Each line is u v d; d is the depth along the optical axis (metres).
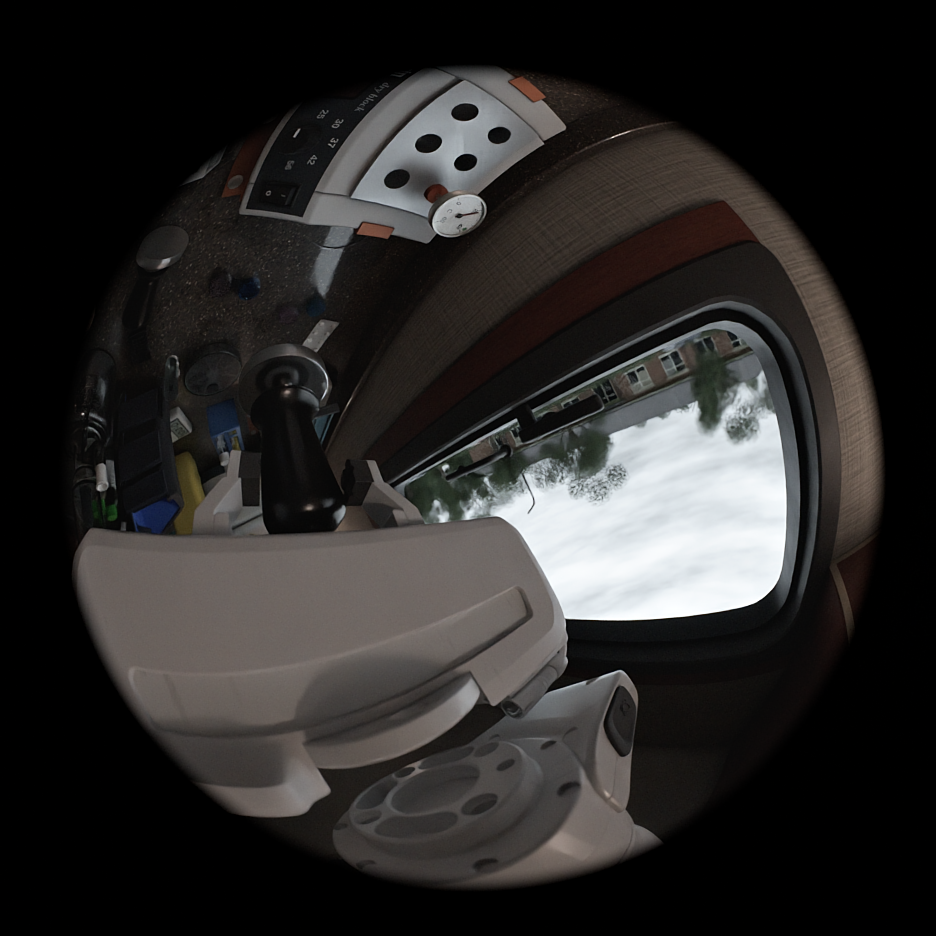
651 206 0.092
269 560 0.052
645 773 0.220
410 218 0.134
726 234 0.056
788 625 0.091
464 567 0.094
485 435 0.381
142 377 0.099
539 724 0.068
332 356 0.403
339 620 0.054
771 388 0.126
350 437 0.614
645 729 0.310
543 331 0.224
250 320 0.200
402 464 0.473
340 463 0.734
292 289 0.204
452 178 0.097
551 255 0.183
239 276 0.129
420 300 0.303
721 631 0.205
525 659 0.075
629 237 0.127
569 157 0.089
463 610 0.080
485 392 0.296
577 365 0.216
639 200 0.095
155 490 0.121
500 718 0.719
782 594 0.130
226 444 0.322
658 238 0.108
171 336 0.108
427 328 0.323
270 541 0.056
